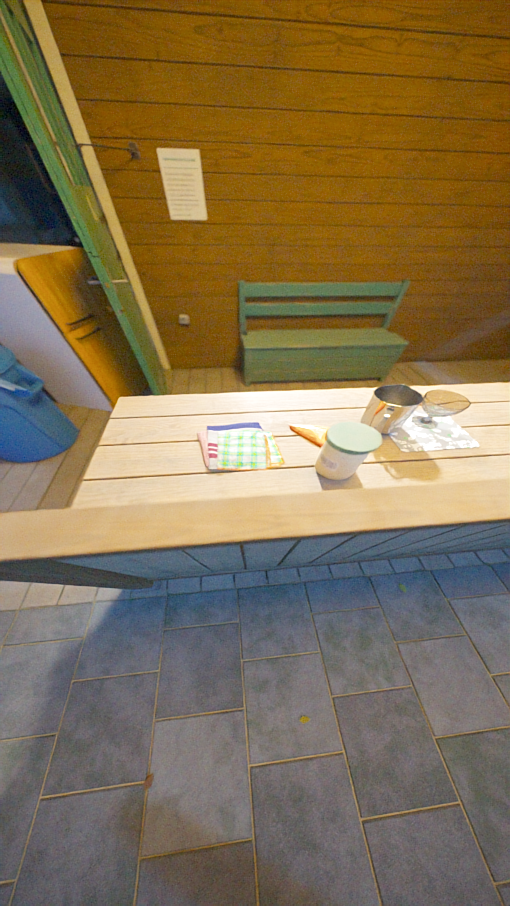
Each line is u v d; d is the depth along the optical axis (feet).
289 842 2.243
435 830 2.299
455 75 3.865
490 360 8.996
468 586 3.749
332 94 3.917
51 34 3.307
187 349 7.613
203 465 1.929
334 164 4.564
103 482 1.803
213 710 2.805
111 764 2.531
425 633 3.334
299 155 4.433
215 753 2.590
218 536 1.190
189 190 4.685
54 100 3.573
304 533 1.208
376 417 2.059
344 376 7.499
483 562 3.985
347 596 3.625
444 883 2.122
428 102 4.062
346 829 2.294
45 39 3.332
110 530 1.201
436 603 3.583
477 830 2.303
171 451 2.027
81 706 2.811
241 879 2.118
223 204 4.897
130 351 6.230
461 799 2.422
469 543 2.956
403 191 4.961
